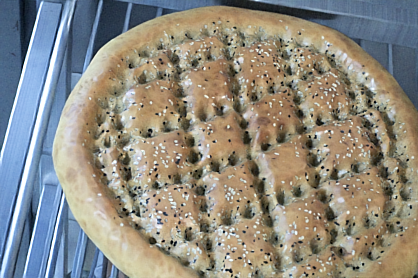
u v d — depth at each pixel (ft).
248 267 2.051
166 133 2.208
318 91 2.329
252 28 2.431
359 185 2.180
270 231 2.117
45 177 3.189
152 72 2.310
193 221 2.098
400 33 2.514
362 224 2.147
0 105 3.108
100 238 2.065
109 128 2.197
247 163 2.201
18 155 2.256
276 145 2.241
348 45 2.426
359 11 2.492
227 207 2.128
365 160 2.246
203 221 2.121
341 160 2.228
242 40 2.421
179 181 2.182
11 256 2.093
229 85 2.324
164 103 2.252
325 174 2.221
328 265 2.061
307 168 2.202
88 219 2.079
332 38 2.431
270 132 2.260
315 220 2.112
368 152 2.244
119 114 2.235
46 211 3.160
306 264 2.060
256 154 2.234
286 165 2.201
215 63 2.340
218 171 2.218
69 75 2.822
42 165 3.134
